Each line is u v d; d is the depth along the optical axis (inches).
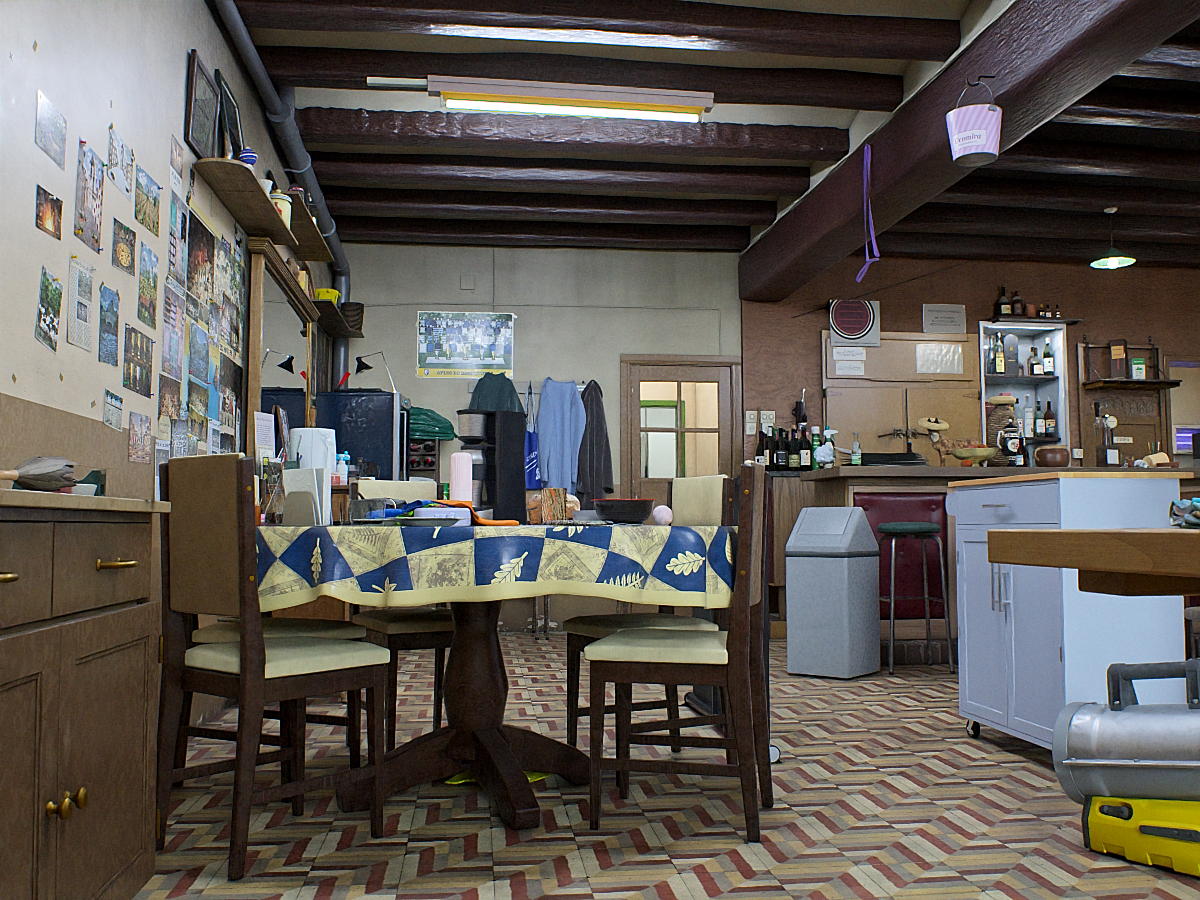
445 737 113.87
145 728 76.92
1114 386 312.01
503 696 115.63
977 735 146.15
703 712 162.23
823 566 205.86
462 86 188.64
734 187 250.16
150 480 131.04
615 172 246.50
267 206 168.14
